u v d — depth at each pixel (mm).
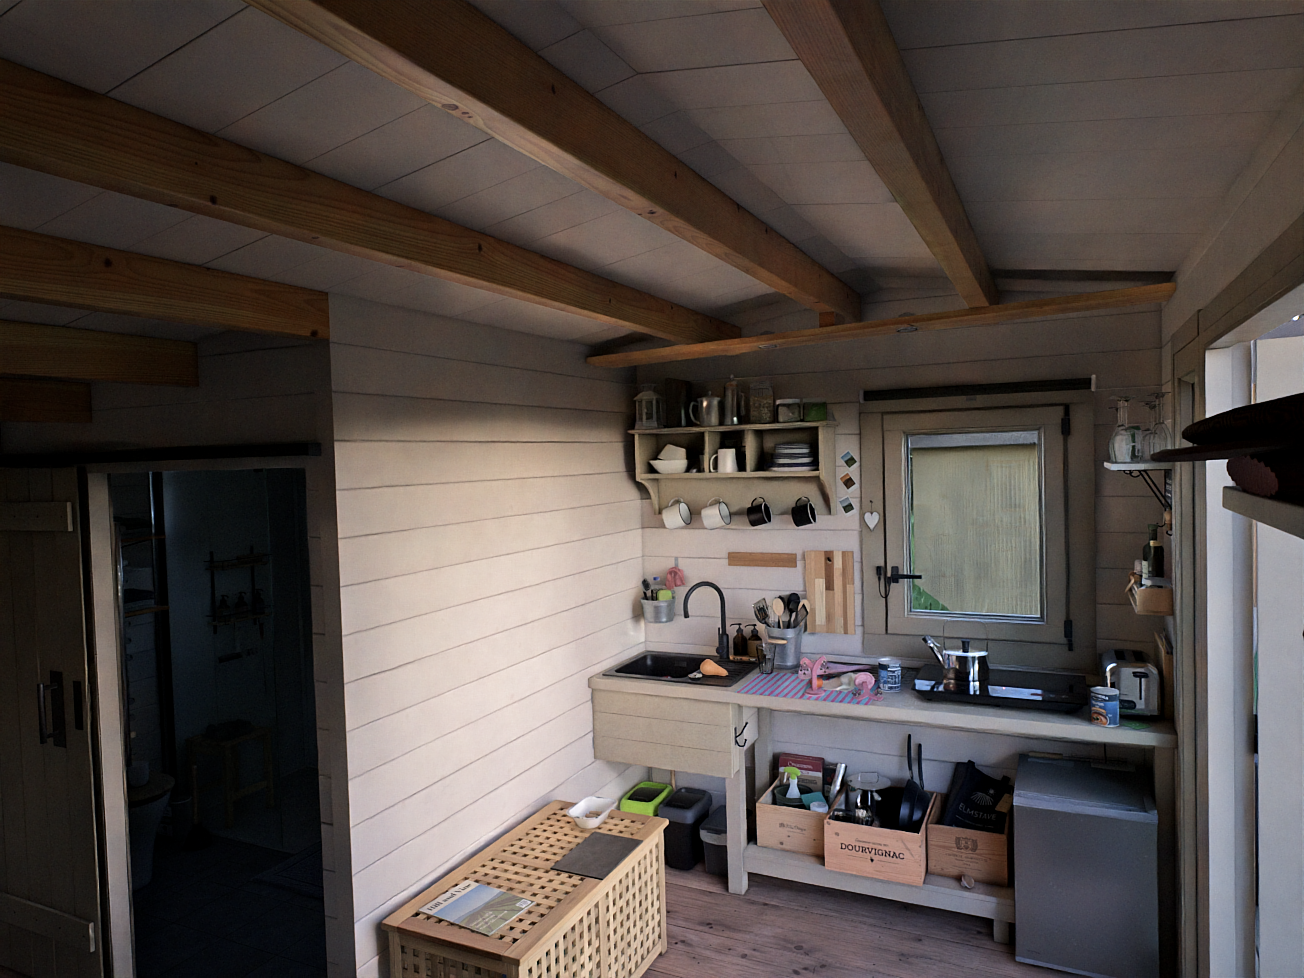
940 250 2180
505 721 3210
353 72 1406
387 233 1899
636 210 1893
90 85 1314
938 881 3319
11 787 3168
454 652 2945
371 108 1525
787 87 1572
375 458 2618
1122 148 1729
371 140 1639
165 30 1220
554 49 1444
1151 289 2845
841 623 3824
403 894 2705
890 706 3210
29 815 3126
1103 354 3360
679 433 4137
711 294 3293
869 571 3770
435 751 2852
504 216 2137
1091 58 1341
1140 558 3335
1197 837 2727
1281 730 2104
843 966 3099
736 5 1274
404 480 2733
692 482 4119
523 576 3328
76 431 2988
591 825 3145
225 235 1950
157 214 1784
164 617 4468
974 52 1357
